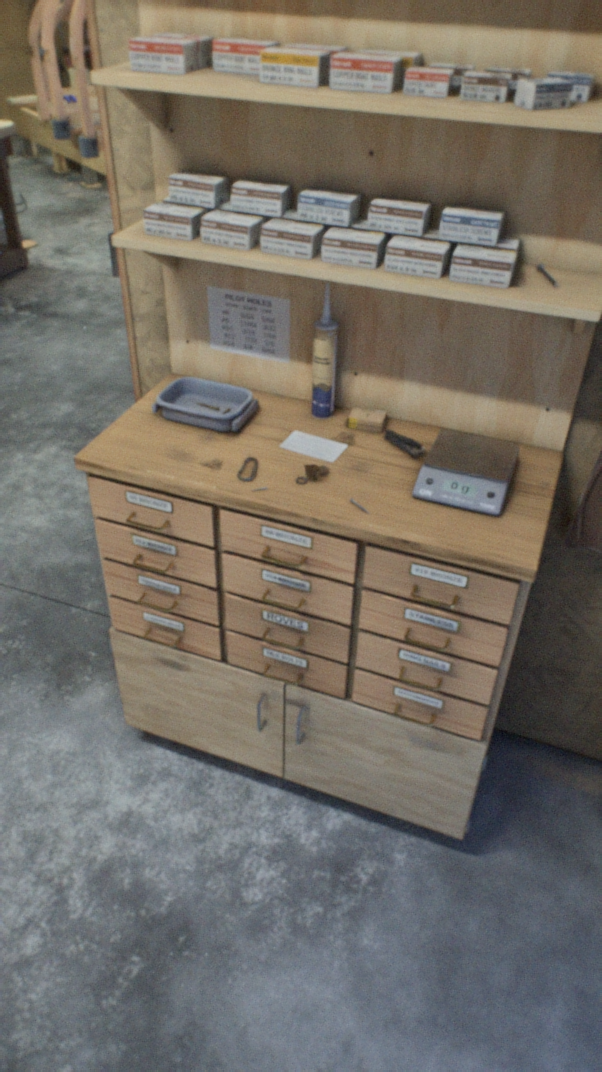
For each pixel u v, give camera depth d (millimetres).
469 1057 1640
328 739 1880
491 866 1967
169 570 1737
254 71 1412
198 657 1880
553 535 1835
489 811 2087
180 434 1712
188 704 2006
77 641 2538
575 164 1376
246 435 1715
